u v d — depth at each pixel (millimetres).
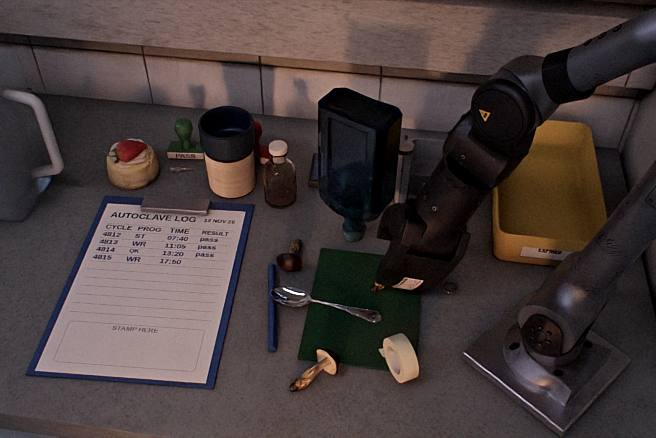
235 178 1058
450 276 980
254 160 1081
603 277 719
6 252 1008
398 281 890
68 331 906
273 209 1073
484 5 1001
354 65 1146
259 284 968
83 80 1251
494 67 1059
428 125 1206
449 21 1018
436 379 863
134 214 1058
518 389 837
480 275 981
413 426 818
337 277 973
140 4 1075
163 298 945
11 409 831
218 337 901
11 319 924
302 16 1048
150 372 863
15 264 992
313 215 1064
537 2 1008
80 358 877
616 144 1176
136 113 1243
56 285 965
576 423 822
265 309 937
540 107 661
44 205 1077
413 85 1156
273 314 920
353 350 888
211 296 948
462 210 787
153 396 844
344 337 902
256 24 1069
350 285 963
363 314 922
